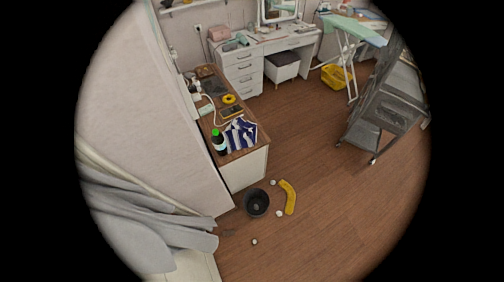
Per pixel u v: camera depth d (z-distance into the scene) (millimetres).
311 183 1530
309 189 1497
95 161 328
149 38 306
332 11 2113
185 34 1593
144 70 271
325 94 2267
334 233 1265
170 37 1539
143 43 238
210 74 1294
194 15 1494
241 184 1279
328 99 2205
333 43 2388
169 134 416
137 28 216
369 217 1316
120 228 242
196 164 585
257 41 1634
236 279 1098
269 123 1974
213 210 1136
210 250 776
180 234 500
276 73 2081
